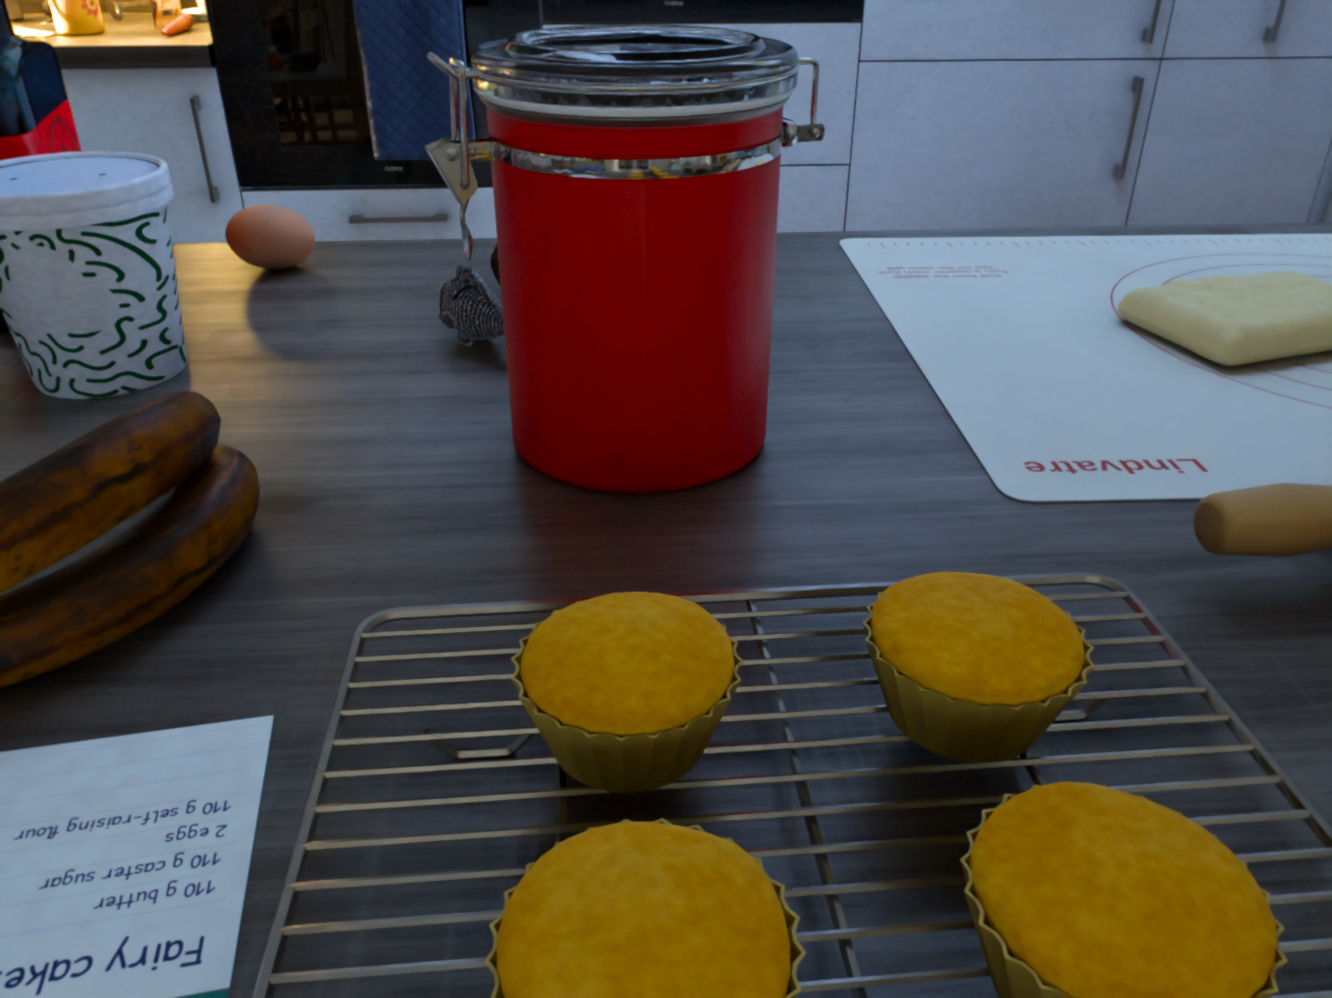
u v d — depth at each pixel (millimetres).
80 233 494
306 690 338
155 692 337
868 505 442
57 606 333
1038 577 367
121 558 350
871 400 536
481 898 267
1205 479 460
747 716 304
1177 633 365
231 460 414
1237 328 563
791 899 267
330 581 392
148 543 357
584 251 398
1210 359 574
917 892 269
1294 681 342
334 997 243
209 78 1933
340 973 231
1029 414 519
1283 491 374
